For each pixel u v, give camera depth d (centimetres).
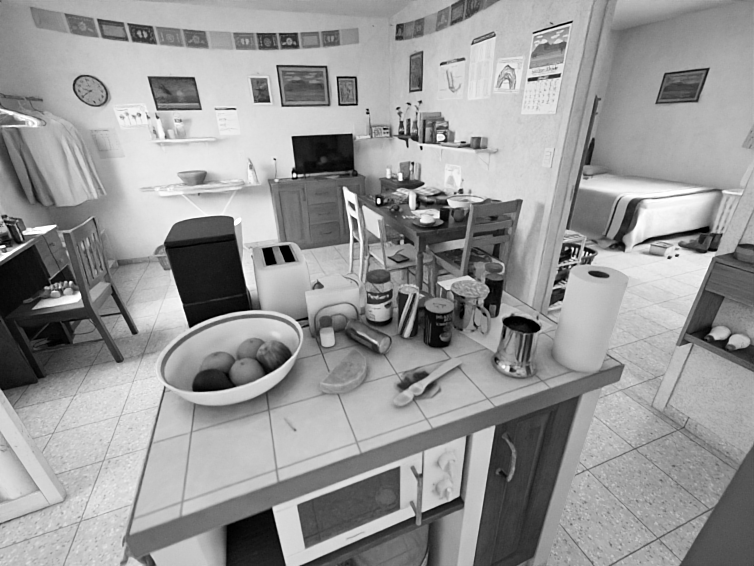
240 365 76.7
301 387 81.0
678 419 181.8
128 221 387.1
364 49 402.1
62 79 325.5
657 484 153.6
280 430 70.1
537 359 87.9
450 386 80.0
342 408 74.9
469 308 96.0
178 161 381.3
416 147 390.3
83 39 320.1
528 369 81.6
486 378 82.1
